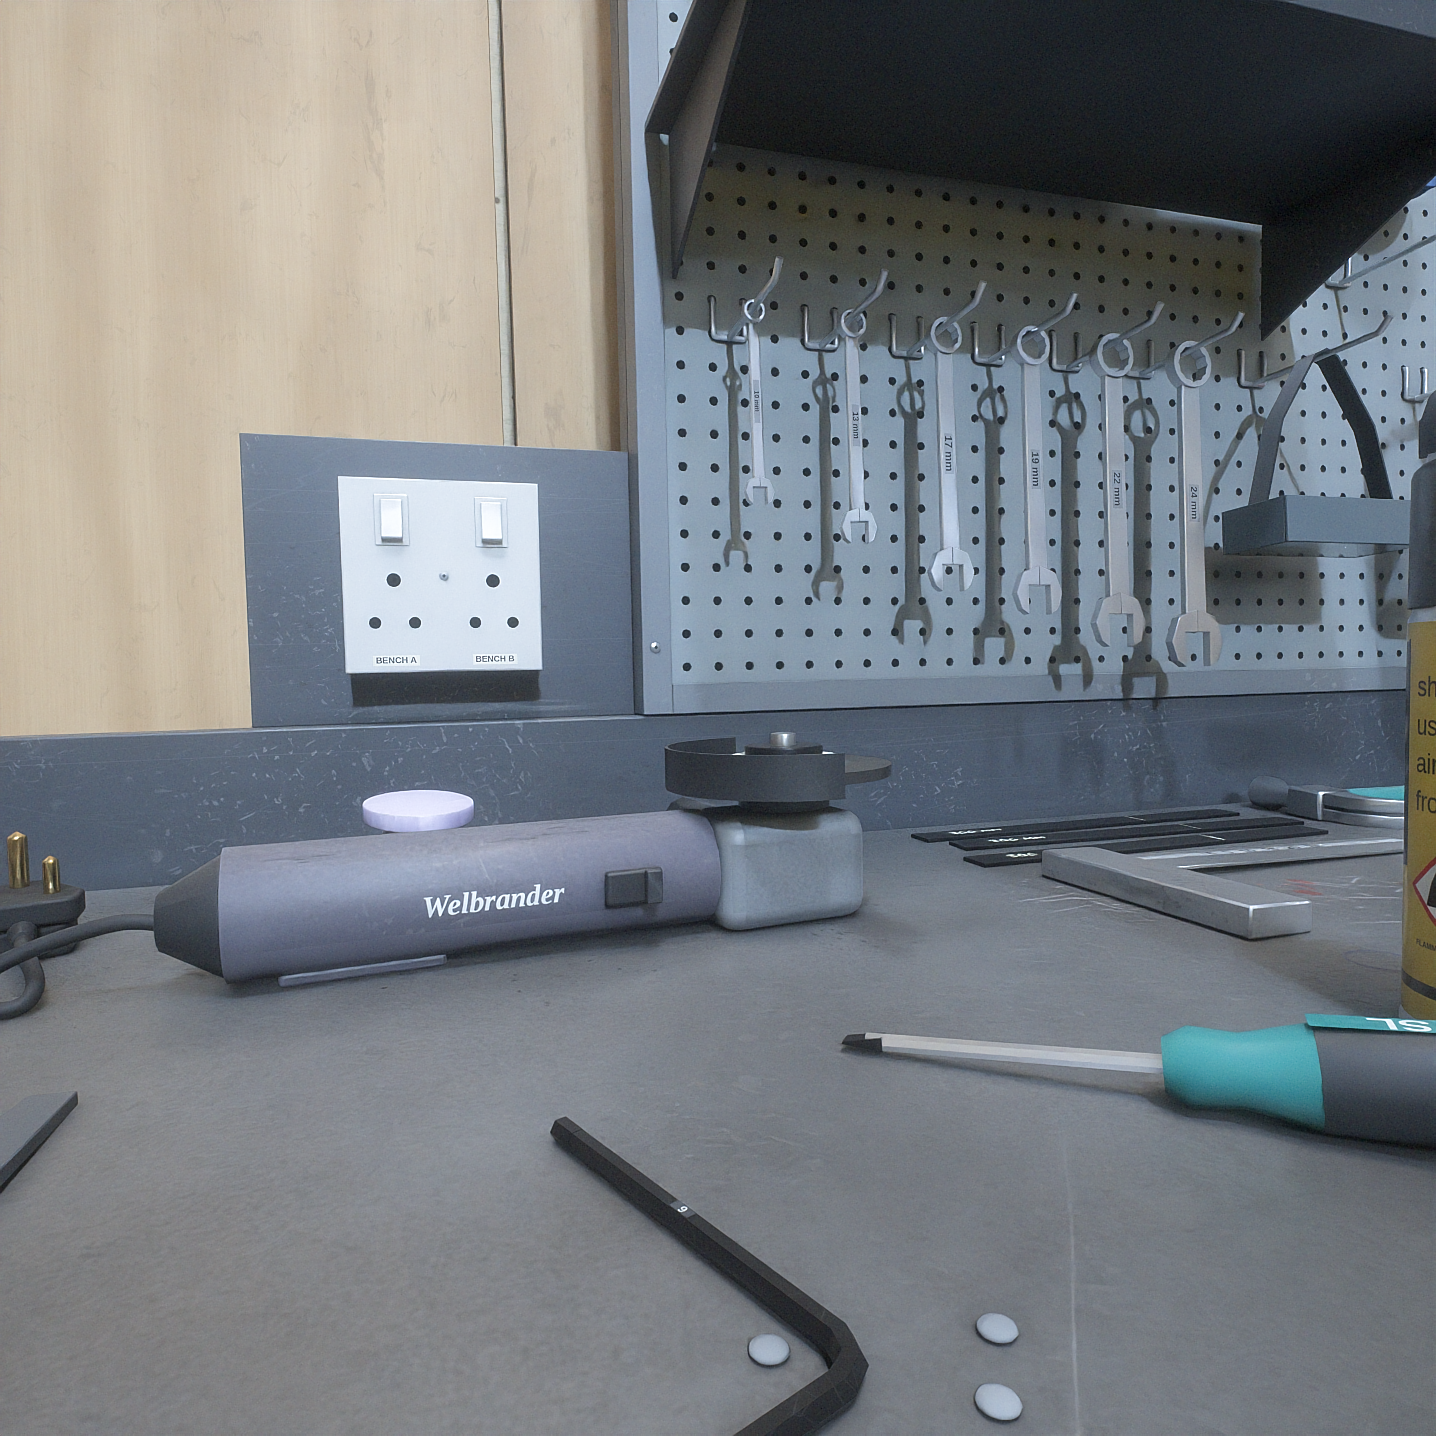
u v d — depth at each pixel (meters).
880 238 0.737
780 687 0.724
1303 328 0.866
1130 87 0.633
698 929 0.478
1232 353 0.841
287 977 0.400
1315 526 0.740
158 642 0.758
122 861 0.601
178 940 0.380
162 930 0.379
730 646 0.714
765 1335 0.184
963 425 0.765
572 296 0.880
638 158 0.676
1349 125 0.683
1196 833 0.713
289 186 0.793
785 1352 0.179
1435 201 0.905
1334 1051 0.253
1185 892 0.473
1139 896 0.502
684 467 0.726
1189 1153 0.252
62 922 0.454
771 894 0.468
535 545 0.652
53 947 0.379
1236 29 0.576
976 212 0.760
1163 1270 0.204
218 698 0.770
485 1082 0.304
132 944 0.471
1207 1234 0.216
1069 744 0.809
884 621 0.751
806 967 0.414
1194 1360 0.177
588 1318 0.192
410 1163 0.254
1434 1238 0.213
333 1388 0.175
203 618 0.767
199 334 0.771
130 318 0.756
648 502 0.688
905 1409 0.167
